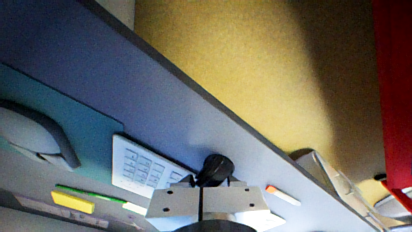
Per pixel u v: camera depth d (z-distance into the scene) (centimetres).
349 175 98.4
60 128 19.9
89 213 44.3
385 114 52.3
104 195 34.7
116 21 13.0
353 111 66.4
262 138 21.0
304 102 65.1
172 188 16.7
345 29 47.1
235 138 19.5
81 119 18.9
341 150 83.3
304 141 80.6
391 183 79.8
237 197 16.9
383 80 44.7
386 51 39.7
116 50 13.2
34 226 47.3
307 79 58.3
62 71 14.9
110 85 15.6
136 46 12.9
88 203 37.5
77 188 33.1
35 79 15.6
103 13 12.4
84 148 22.9
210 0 44.6
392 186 81.6
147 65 13.9
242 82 60.9
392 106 49.4
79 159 25.0
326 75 56.9
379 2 33.5
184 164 24.2
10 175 31.0
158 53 14.9
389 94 47.4
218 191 17.2
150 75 14.5
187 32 50.5
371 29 46.7
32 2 11.3
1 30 12.7
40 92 16.5
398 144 60.2
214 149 21.3
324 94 62.0
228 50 53.3
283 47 51.6
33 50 13.7
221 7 45.5
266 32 49.0
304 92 62.0
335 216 34.1
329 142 79.9
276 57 53.8
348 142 79.0
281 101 65.5
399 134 56.8
